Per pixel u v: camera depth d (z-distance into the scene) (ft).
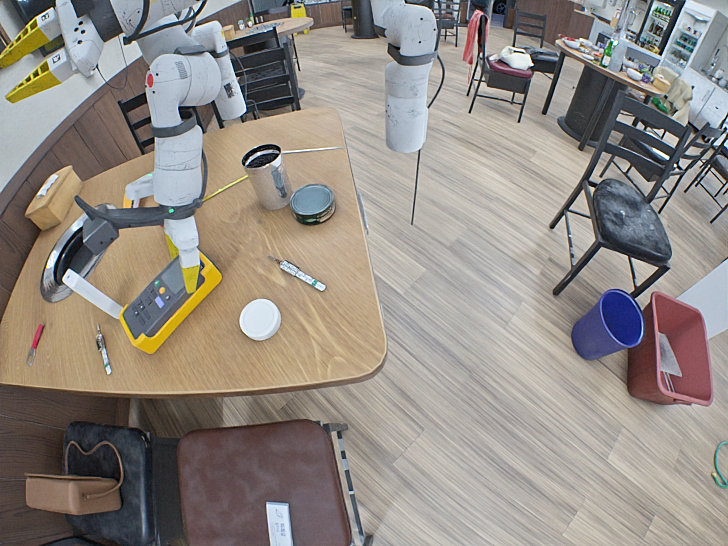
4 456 1.072
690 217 4.711
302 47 11.876
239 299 1.491
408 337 3.764
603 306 3.269
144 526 1.343
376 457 2.950
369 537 2.336
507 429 2.982
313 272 1.560
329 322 1.396
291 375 1.257
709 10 4.320
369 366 1.266
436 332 3.774
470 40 5.666
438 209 4.990
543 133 6.464
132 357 1.307
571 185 5.291
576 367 3.283
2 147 1.468
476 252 4.445
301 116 2.559
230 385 1.233
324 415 3.259
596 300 3.801
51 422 1.798
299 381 1.241
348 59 10.001
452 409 3.202
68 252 1.973
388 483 2.767
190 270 1.287
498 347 3.583
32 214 1.856
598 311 2.891
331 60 10.070
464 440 2.976
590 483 2.375
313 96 7.966
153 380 1.237
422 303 4.023
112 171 2.497
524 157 5.826
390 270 4.352
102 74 2.996
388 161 5.817
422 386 3.394
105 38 0.568
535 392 3.189
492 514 2.417
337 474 1.787
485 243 4.533
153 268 1.650
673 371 2.628
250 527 1.451
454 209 4.975
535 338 3.593
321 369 1.269
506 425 3.012
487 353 3.553
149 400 3.322
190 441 1.797
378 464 2.902
